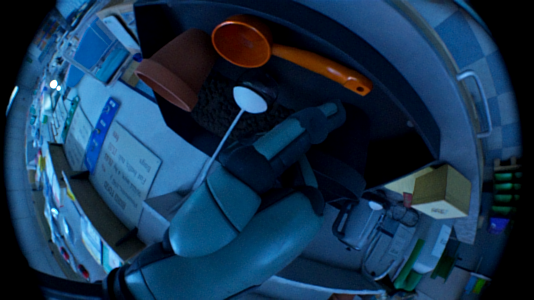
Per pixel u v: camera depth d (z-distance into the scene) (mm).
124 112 575
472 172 55
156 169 570
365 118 148
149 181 562
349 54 70
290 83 185
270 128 277
